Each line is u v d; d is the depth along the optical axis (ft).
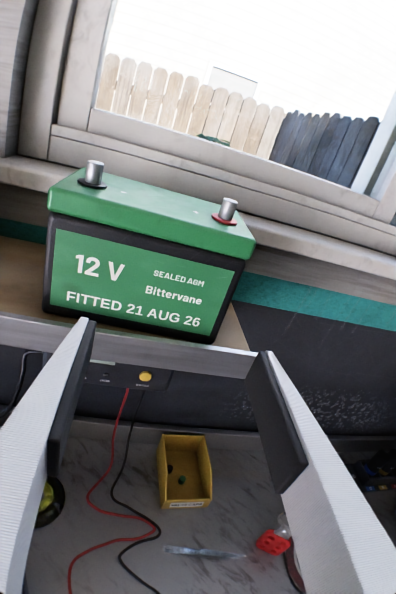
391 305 1.519
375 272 1.314
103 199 0.686
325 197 1.328
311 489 0.174
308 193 1.310
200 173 1.189
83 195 0.675
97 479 1.494
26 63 0.938
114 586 1.108
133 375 1.333
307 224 1.350
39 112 1.012
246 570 1.299
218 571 1.270
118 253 0.744
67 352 0.201
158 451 1.676
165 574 1.206
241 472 1.761
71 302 0.801
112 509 1.390
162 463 1.561
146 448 1.730
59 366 0.189
